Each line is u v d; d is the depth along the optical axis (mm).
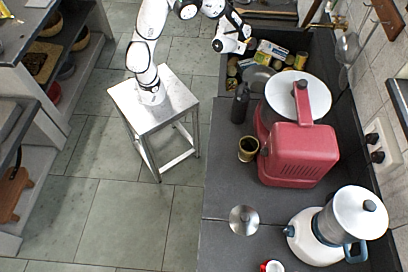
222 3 1148
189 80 2530
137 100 1493
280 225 1017
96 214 1821
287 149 871
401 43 897
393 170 887
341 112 1251
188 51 2756
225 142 1210
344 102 1229
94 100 2372
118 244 1719
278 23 2225
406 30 877
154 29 1090
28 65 1948
